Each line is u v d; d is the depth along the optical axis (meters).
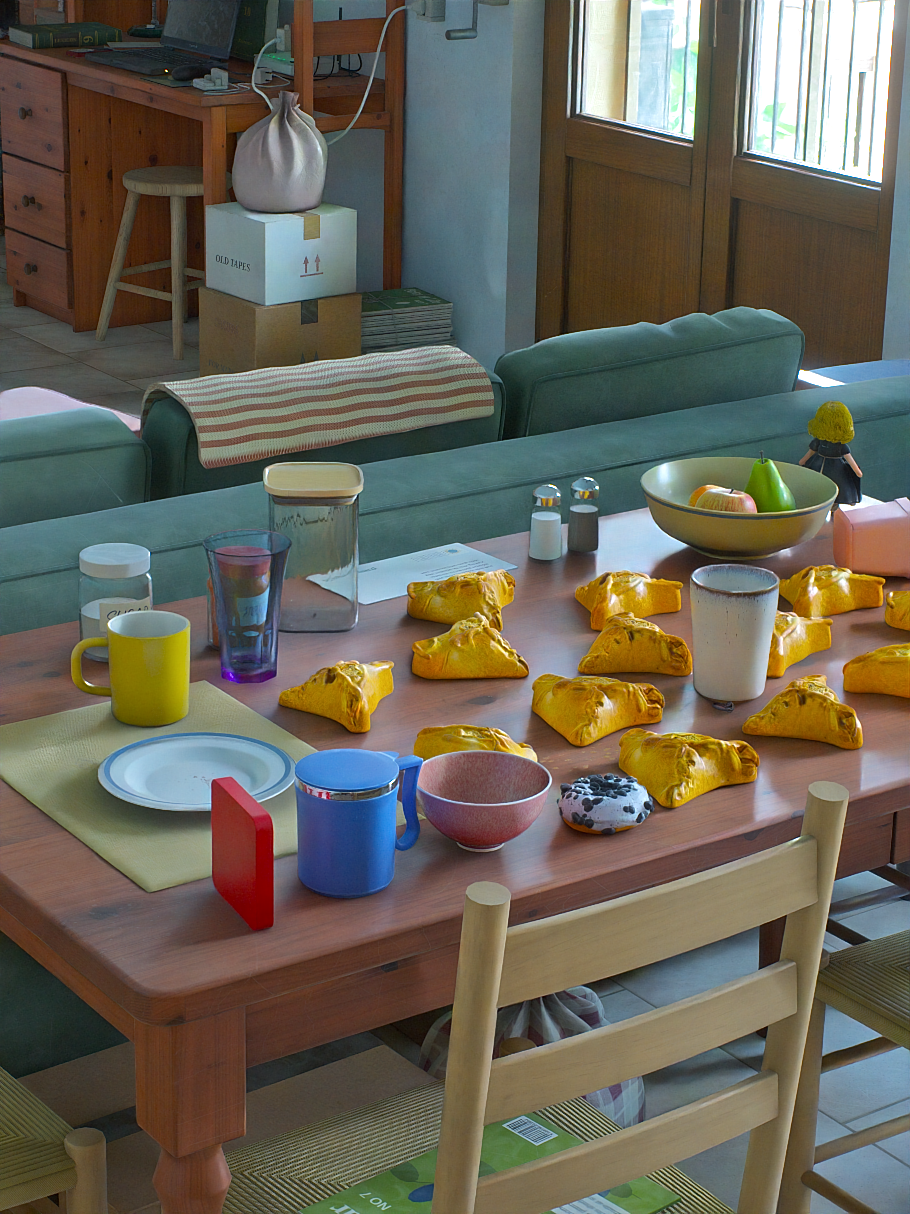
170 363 6.912
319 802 2.158
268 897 2.116
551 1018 3.073
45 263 7.237
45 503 3.066
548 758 2.481
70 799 2.362
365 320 6.453
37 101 7.104
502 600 2.875
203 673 2.674
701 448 3.383
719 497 3.027
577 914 1.952
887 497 3.586
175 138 7.214
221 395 3.182
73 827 2.306
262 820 2.096
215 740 2.460
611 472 3.304
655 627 2.707
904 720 2.590
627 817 2.312
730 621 2.581
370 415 3.266
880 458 3.558
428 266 6.697
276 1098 2.844
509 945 1.923
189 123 7.226
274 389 3.221
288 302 6.268
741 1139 3.284
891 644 2.795
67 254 7.128
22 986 2.995
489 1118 1.981
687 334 3.603
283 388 3.226
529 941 1.932
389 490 3.144
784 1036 2.170
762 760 2.486
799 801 2.397
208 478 3.191
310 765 2.191
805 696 2.544
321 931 2.130
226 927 2.133
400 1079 2.888
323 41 6.496
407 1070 2.907
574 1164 2.061
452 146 6.517
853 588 2.890
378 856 2.183
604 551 3.074
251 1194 2.308
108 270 7.210
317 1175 2.337
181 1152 2.128
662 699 2.565
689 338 3.593
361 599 2.891
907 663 2.643
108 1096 2.841
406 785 2.248
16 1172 2.343
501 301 6.463
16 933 2.372
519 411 3.464
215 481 3.197
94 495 3.105
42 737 2.498
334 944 2.110
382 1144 2.390
